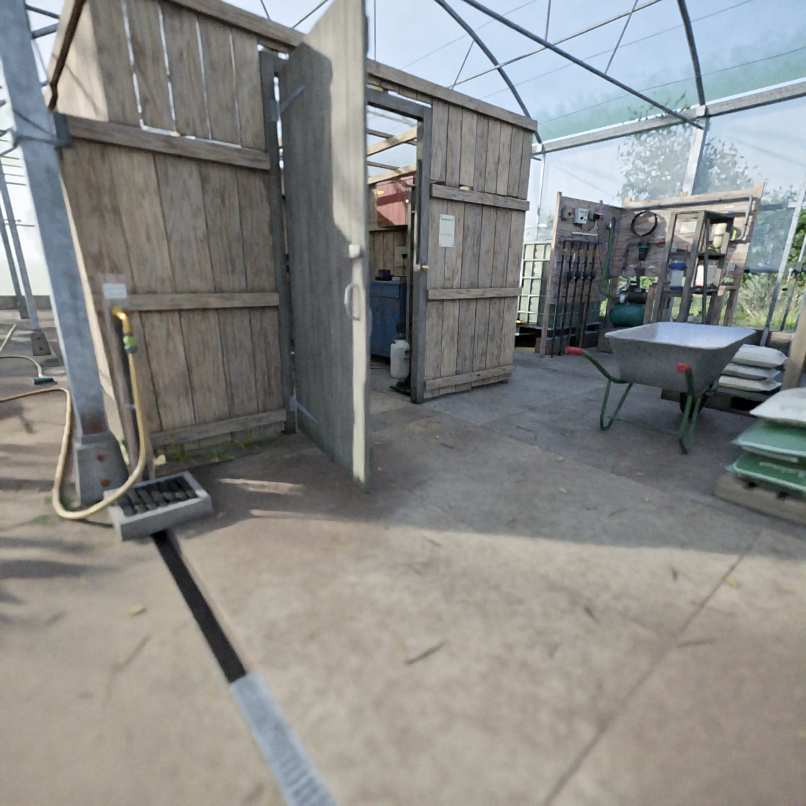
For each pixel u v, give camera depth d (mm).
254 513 1875
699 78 4756
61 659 1191
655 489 2153
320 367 2277
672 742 1009
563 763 960
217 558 1588
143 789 905
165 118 2023
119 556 1597
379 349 4830
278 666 1169
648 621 1345
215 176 2197
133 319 2109
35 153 1639
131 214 2017
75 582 1469
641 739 1012
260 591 1432
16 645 1234
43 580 1477
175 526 1778
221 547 1650
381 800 888
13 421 2912
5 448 2498
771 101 4623
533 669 1174
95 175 1912
